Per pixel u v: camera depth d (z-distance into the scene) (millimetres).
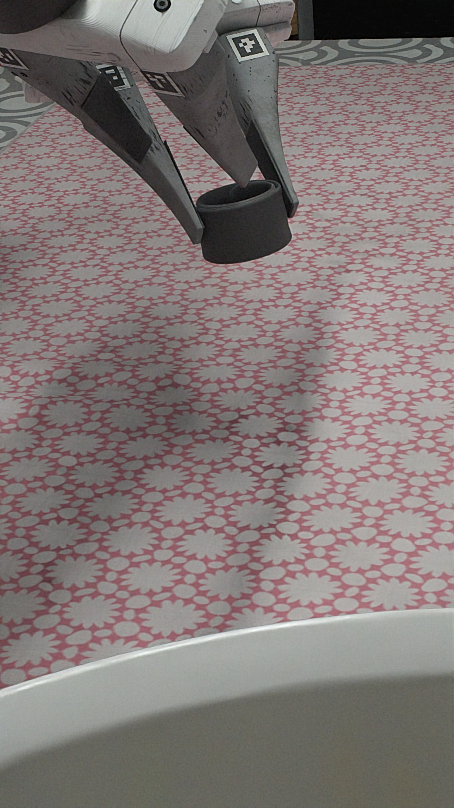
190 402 866
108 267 1065
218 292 1009
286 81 1468
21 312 1005
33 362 926
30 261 1088
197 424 841
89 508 769
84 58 622
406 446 801
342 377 880
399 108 1357
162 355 927
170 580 704
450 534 720
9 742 204
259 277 1027
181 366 907
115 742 209
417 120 1320
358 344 919
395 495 757
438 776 219
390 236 1076
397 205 1132
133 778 212
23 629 678
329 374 885
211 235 759
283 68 1513
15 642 669
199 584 699
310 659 214
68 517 762
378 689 213
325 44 1590
